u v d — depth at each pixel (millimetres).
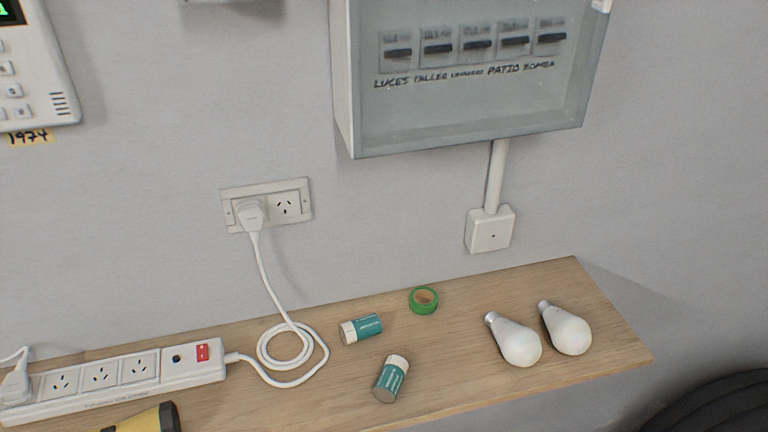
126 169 705
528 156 871
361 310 931
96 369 793
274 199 778
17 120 607
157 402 794
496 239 912
